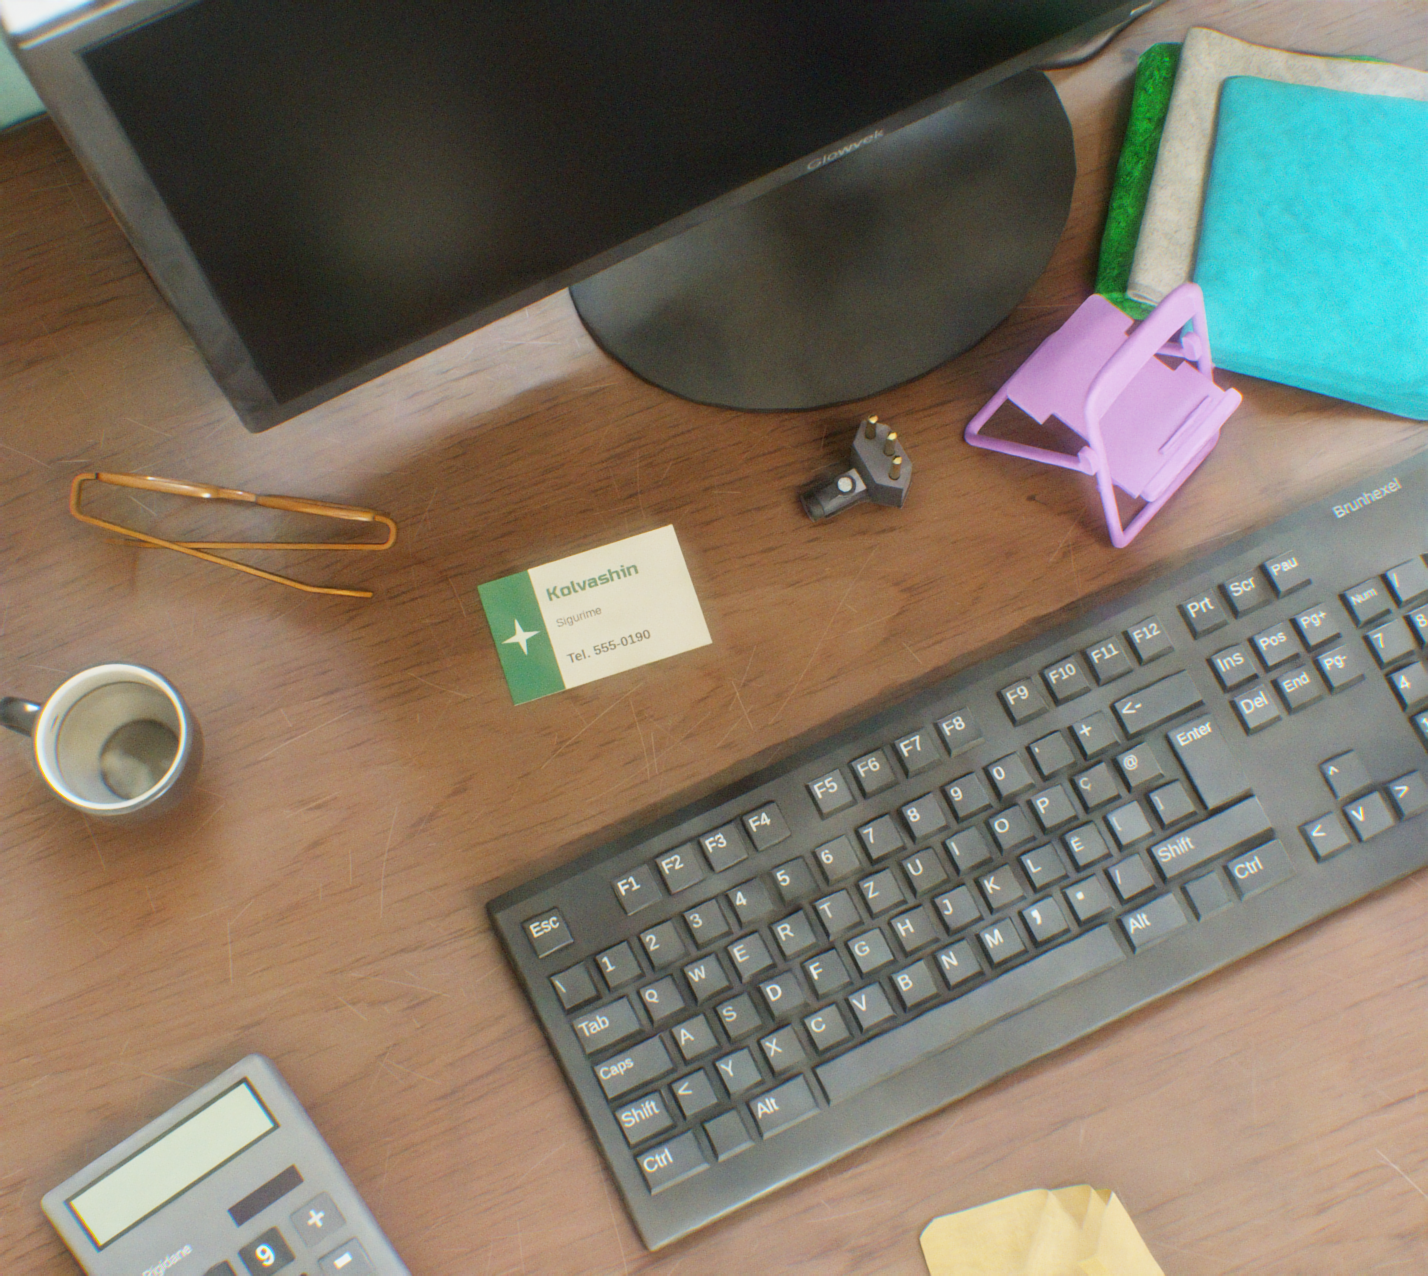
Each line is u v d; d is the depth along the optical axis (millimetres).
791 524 996
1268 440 1001
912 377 1006
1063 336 956
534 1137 933
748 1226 923
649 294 1011
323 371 900
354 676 983
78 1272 924
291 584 971
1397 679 953
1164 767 949
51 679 986
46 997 952
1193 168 1003
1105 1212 895
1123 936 935
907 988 926
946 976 928
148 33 649
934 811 941
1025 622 983
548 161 832
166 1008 949
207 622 991
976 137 1025
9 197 1043
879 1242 920
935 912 937
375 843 965
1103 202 1031
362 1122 936
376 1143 934
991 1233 915
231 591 994
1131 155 1018
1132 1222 920
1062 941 935
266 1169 918
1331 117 1003
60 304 1029
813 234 1012
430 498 1003
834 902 933
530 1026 945
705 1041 922
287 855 964
